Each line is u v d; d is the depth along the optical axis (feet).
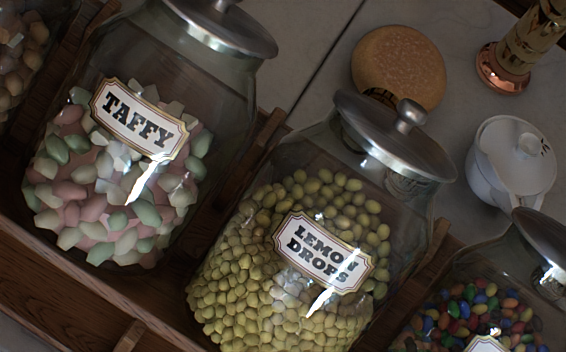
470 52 4.056
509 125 3.704
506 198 3.583
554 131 4.022
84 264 2.855
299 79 3.752
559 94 4.111
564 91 4.126
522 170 3.627
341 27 3.912
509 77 3.973
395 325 3.413
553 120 4.044
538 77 4.113
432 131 3.839
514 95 4.035
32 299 3.077
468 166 3.700
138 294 2.884
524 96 4.049
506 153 3.634
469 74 4.008
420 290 3.497
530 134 3.619
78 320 3.094
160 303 2.910
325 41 3.860
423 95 3.708
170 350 3.144
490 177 3.567
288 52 3.787
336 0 3.957
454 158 3.819
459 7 4.137
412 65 3.749
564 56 4.206
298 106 3.704
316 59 3.813
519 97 4.038
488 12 4.175
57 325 3.068
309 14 3.890
